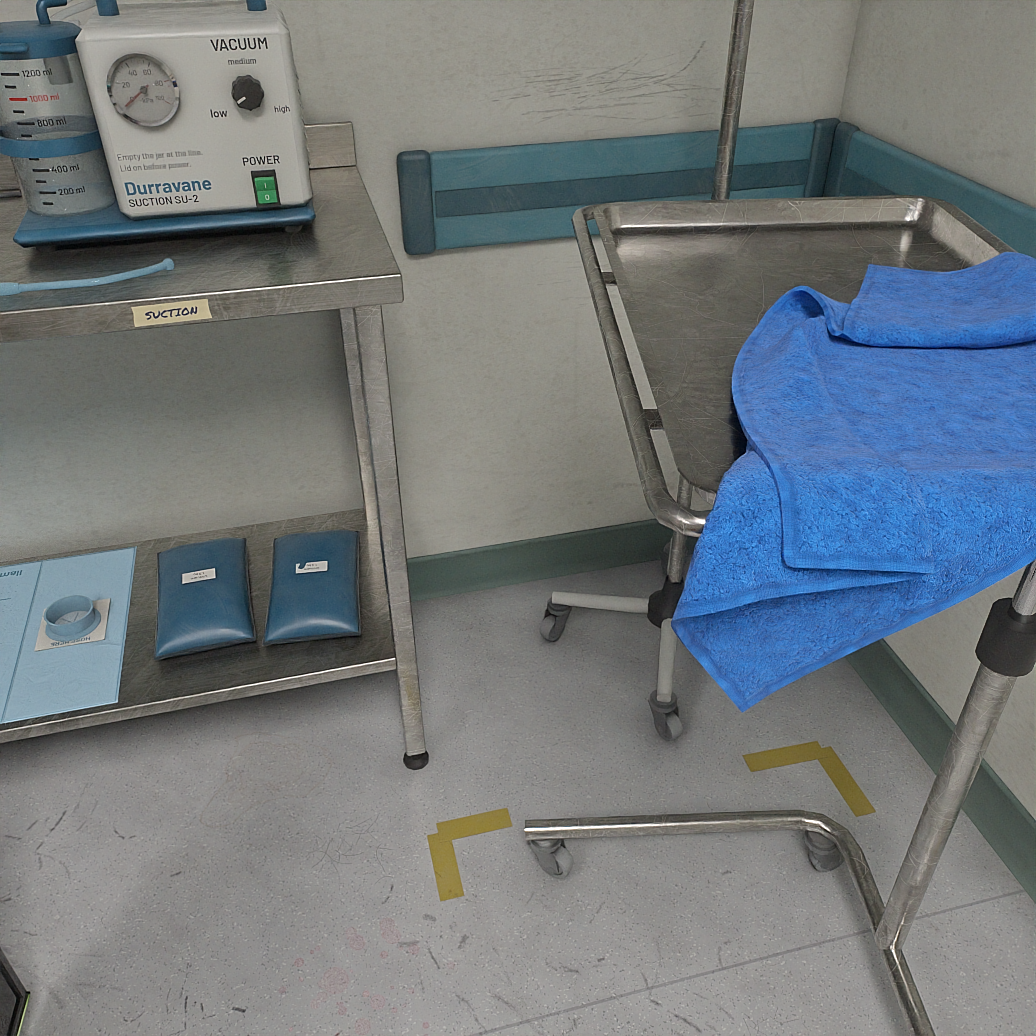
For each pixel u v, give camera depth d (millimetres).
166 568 1519
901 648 1611
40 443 1530
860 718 1641
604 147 1463
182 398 1547
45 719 1322
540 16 1354
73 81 1049
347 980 1271
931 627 1520
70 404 1506
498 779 1538
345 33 1304
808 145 1547
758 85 1491
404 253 1501
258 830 1463
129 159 1050
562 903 1359
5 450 1523
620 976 1272
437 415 1686
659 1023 1222
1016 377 631
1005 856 1413
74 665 1407
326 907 1357
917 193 1361
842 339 679
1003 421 584
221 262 1072
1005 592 1340
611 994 1253
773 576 474
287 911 1352
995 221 1222
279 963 1291
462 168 1426
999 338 655
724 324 713
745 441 574
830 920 1337
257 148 1076
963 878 1390
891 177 1412
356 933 1324
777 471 482
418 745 1529
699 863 1411
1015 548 481
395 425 1676
